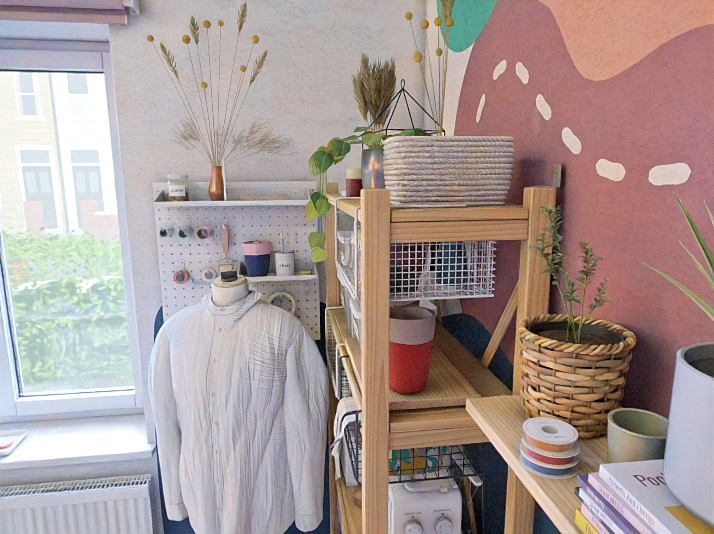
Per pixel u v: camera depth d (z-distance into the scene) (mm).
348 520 1393
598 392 621
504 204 920
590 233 797
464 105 1335
